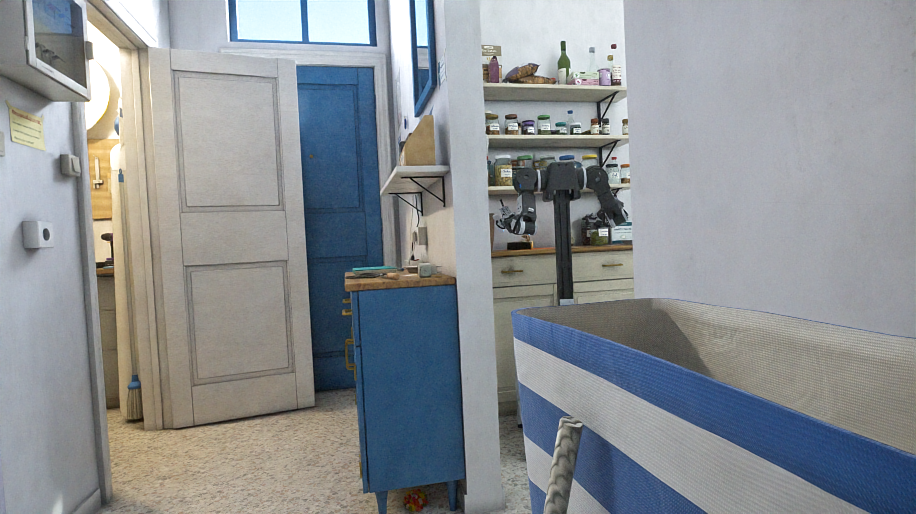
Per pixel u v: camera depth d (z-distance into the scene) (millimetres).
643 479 235
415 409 1638
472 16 1641
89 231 1841
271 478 2013
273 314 2808
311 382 2885
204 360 2676
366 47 3207
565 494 280
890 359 256
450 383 1662
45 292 1592
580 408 294
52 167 1668
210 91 2671
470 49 1642
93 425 1840
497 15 2877
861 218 348
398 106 2957
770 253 426
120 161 2708
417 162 1654
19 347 1450
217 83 2683
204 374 2677
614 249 2645
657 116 567
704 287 507
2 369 1372
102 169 3327
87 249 1830
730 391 173
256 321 2774
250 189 2754
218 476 2052
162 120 2580
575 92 2793
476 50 1646
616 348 247
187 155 2633
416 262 2185
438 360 1651
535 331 348
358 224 3223
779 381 323
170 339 2607
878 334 262
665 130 554
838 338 284
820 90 373
